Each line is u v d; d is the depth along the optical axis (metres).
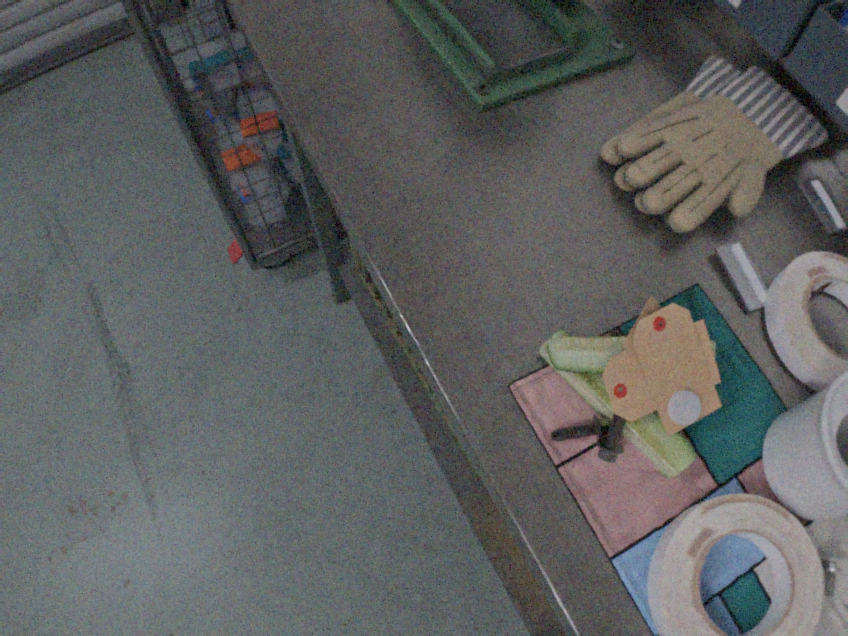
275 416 1.320
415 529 1.213
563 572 0.393
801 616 0.349
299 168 0.965
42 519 1.208
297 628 1.125
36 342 1.398
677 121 0.530
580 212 0.522
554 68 0.587
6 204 1.593
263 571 1.174
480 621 1.131
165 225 1.546
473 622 1.130
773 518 0.380
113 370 1.367
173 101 0.860
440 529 1.213
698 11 0.631
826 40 0.462
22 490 1.235
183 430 1.304
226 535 1.205
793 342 0.437
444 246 0.507
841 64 0.460
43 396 1.336
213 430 1.305
